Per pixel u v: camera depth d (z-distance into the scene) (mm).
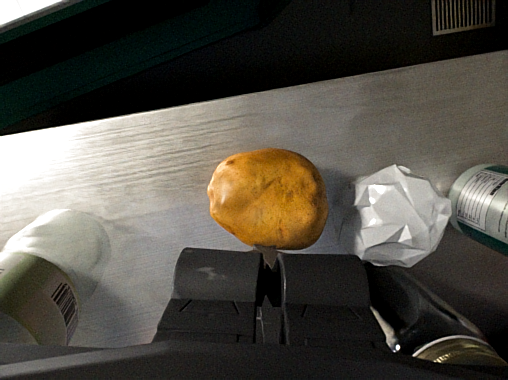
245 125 313
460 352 236
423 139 336
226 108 308
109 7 842
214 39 990
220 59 1135
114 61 960
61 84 956
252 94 309
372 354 52
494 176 306
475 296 380
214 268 93
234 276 92
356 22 1161
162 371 51
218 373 51
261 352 51
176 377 51
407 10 1173
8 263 203
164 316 83
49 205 307
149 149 308
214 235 331
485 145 345
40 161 299
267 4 870
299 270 93
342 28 1160
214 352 51
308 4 1132
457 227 338
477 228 307
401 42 1193
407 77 322
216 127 310
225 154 316
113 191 311
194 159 314
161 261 330
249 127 314
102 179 308
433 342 248
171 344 52
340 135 325
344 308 89
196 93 1147
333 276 92
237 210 260
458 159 344
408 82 323
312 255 98
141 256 326
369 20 1165
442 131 336
